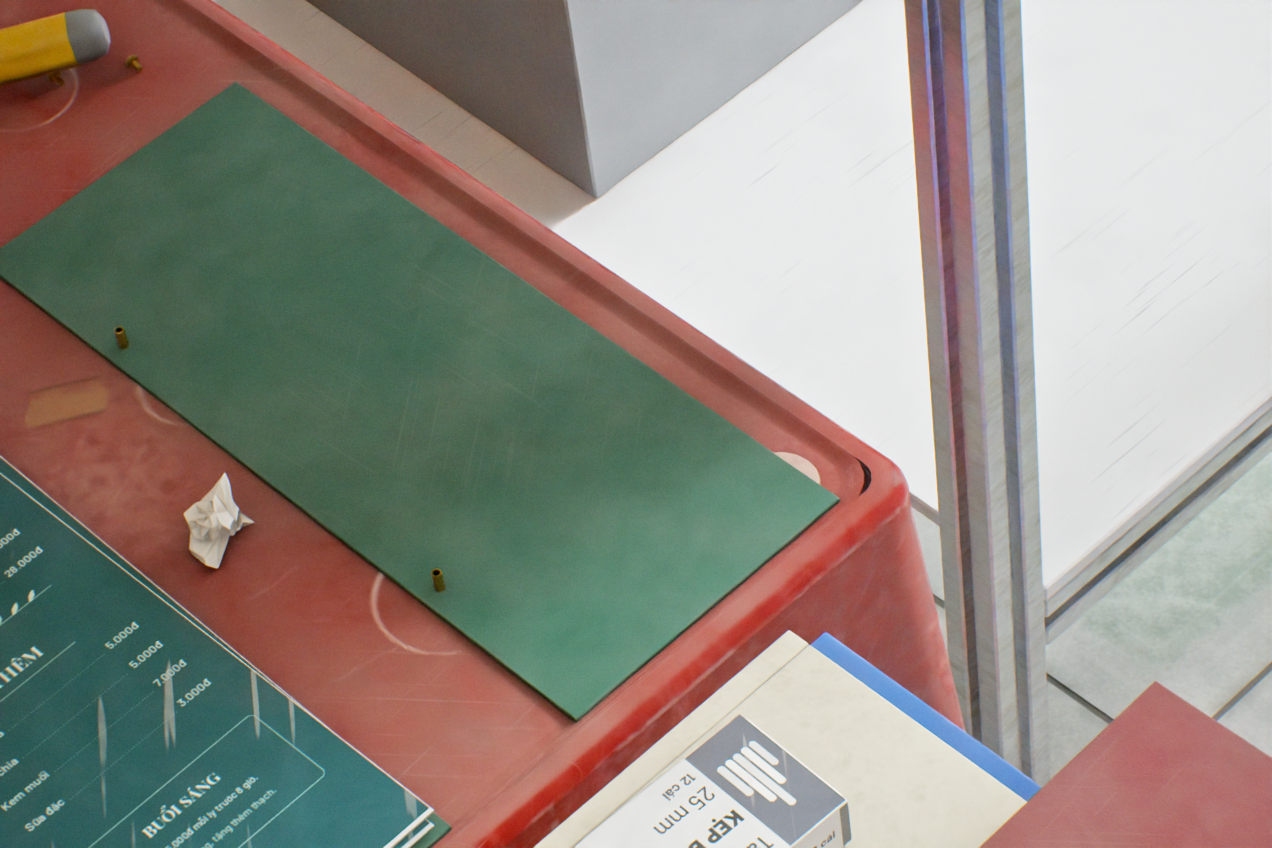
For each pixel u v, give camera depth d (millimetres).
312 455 1866
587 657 1765
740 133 2374
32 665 1786
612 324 1908
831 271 2287
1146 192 2304
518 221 1960
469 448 1859
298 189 1992
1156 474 2155
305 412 1886
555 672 1761
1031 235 2290
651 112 2342
